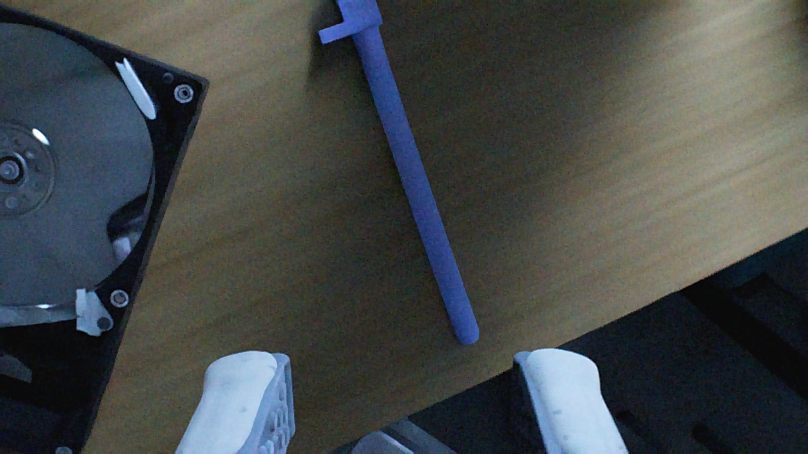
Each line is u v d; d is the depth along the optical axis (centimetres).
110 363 27.9
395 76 28.6
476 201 29.9
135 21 27.1
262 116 28.3
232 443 10.6
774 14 29.9
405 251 30.0
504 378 112.8
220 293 29.4
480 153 29.6
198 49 27.5
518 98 29.3
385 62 27.6
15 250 25.9
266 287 29.6
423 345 30.8
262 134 28.4
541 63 29.2
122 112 25.5
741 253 31.8
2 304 26.2
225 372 12.3
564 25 29.0
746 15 29.8
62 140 25.4
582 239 30.8
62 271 26.2
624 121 30.0
